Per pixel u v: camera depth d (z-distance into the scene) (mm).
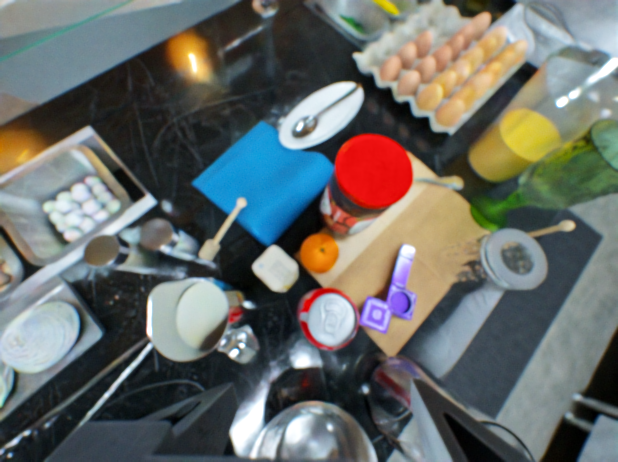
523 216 397
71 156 375
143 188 360
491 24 536
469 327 338
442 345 328
